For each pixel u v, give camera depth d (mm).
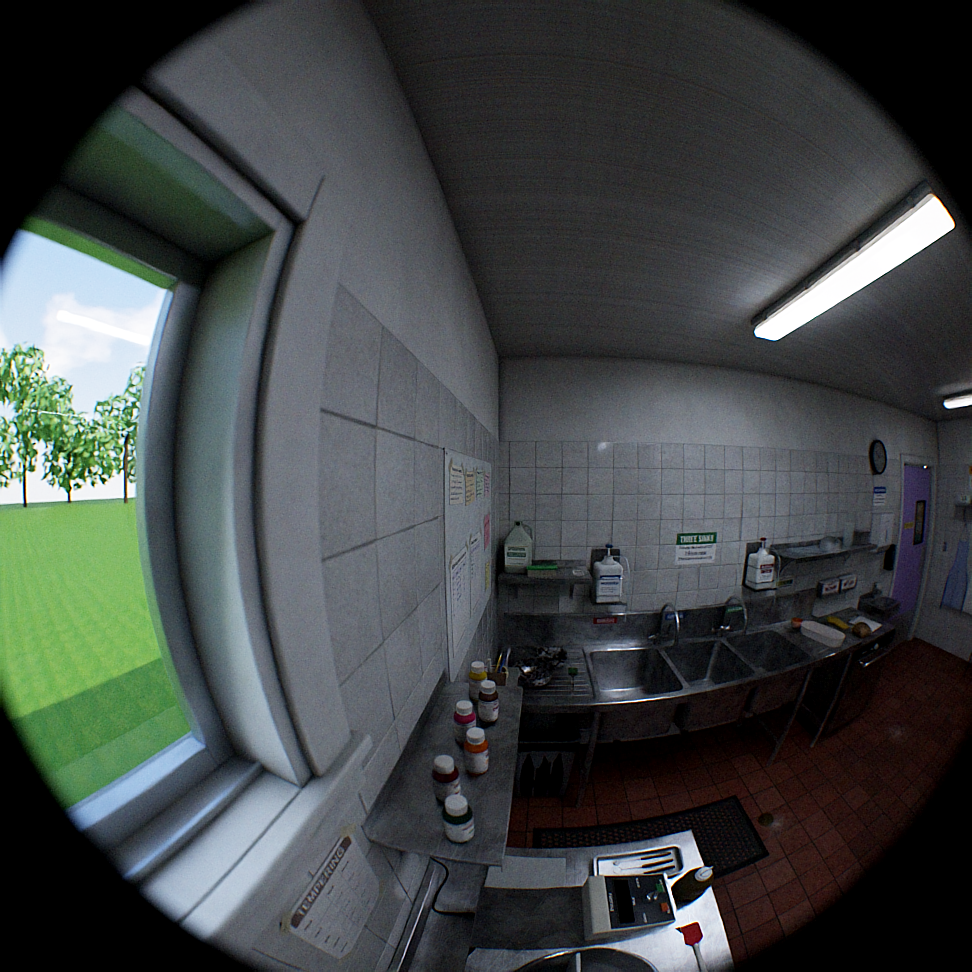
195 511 207
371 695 386
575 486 1947
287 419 246
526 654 1840
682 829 960
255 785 181
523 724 1774
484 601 1410
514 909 280
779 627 1665
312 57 99
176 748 152
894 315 570
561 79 292
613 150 476
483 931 215
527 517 1982
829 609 1688
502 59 250
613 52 196
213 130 72
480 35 186
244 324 199
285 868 103
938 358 547
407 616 550
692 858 389
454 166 565
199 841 75
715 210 586
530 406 1975
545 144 488
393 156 367
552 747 1420
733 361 1690
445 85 314
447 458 812
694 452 1854
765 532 1789
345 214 275
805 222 461
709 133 334
